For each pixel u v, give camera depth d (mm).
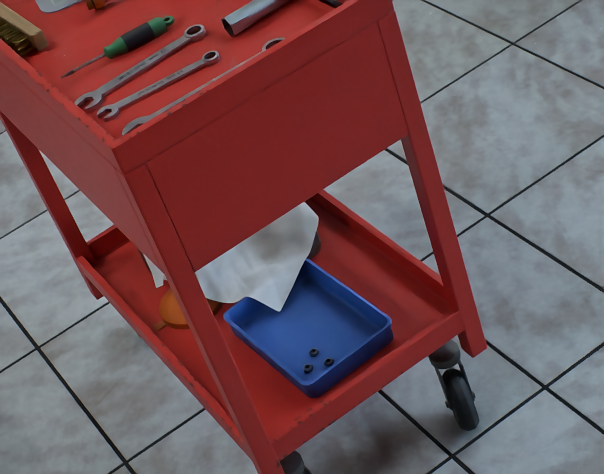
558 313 2187
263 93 1563
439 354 2007
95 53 1742
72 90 1683
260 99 1565
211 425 2218
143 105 1605
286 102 1587
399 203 2528
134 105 1611
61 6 1872
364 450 2080
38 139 1899
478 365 2149
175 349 2084
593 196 2384
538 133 2571
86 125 1538
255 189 1618
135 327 2127
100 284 2209
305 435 1855
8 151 3093
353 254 2137
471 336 1955
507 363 2134
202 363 2041
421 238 2431
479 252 2357
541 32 2837
